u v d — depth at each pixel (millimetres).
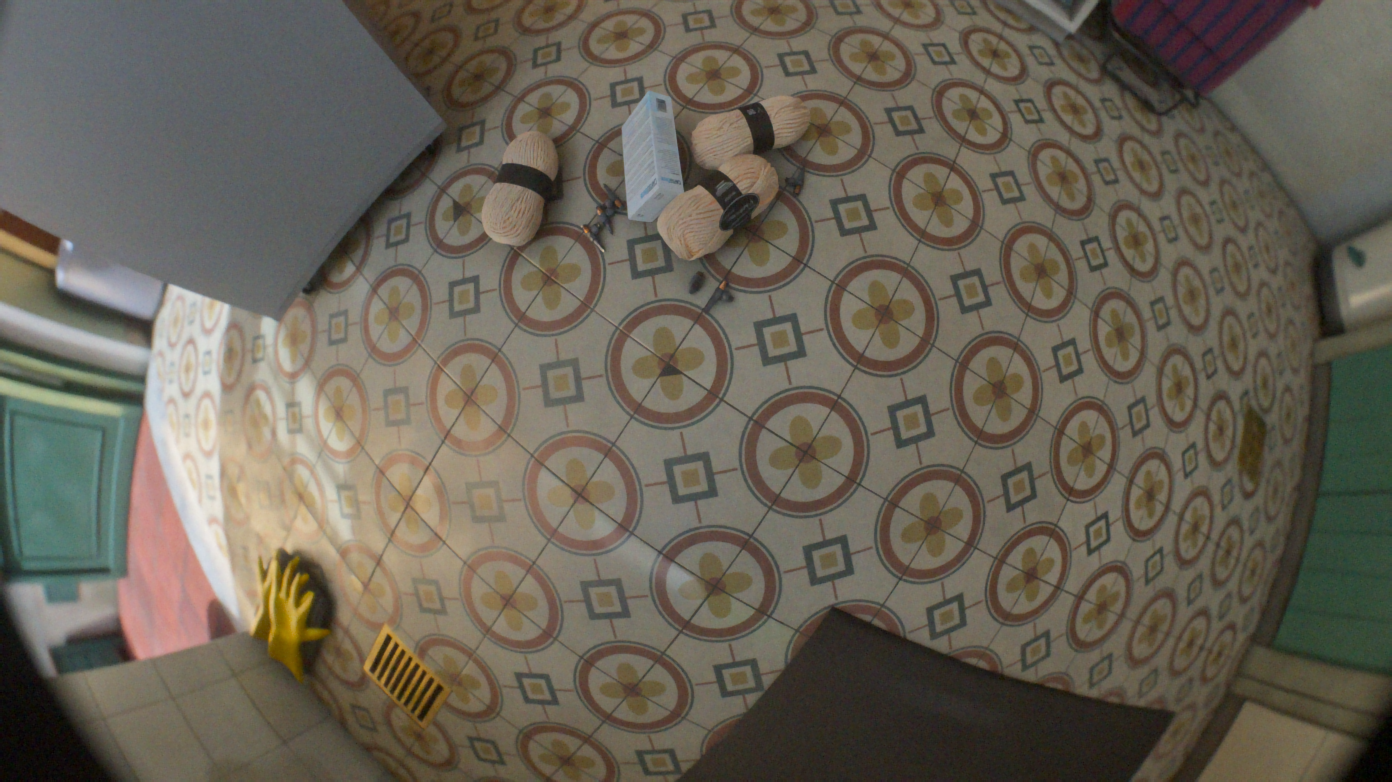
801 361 511
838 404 495
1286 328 486
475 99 643
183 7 139
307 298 538
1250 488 392
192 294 542
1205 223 568
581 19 693
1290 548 300
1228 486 405
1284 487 371
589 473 472
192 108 206
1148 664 321
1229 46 389
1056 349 506
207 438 445
